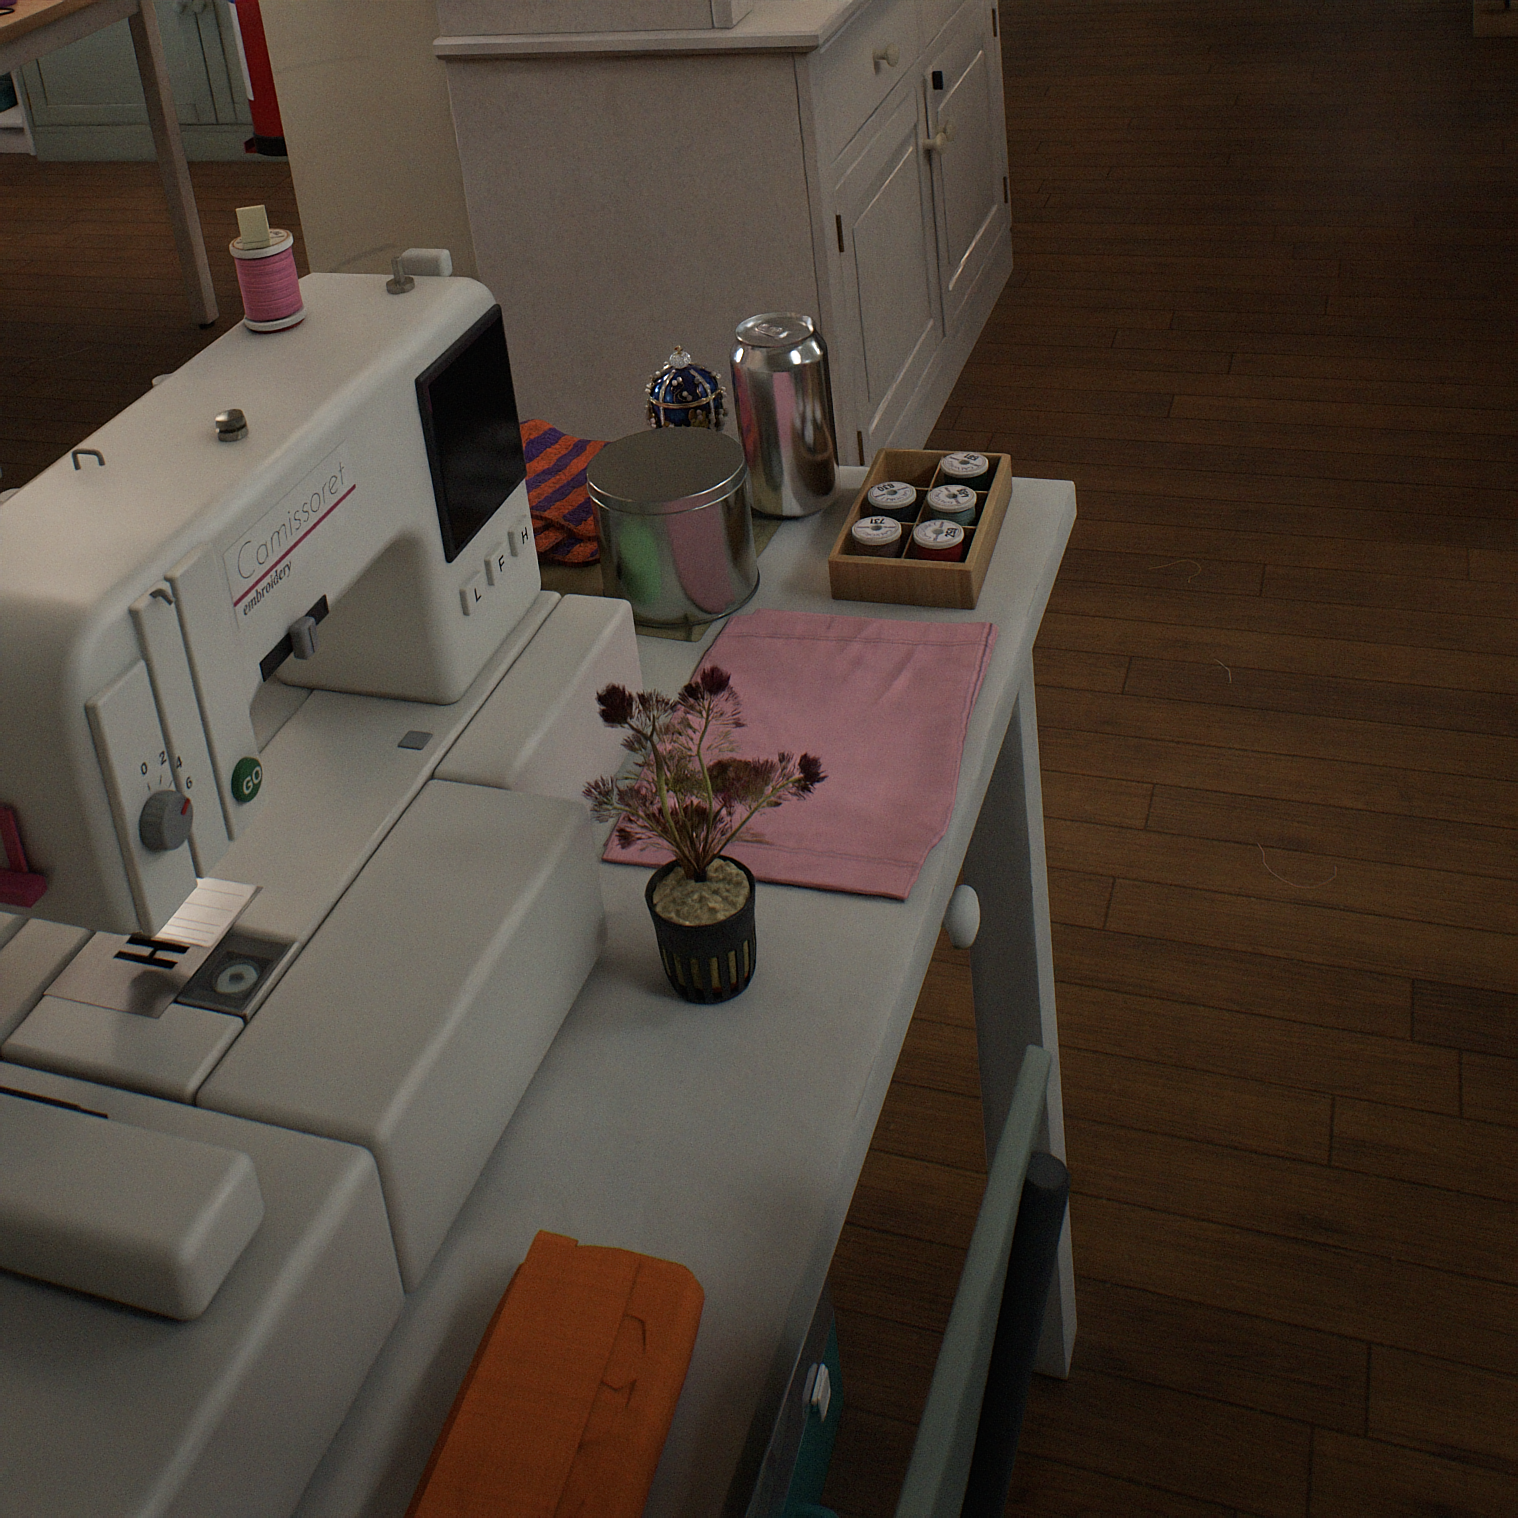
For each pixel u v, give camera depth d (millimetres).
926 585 1182
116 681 730
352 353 935
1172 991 1859
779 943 927
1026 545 1240
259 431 864
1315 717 2225
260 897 873
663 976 916
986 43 3350
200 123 4941
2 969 850
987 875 1356
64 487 836
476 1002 802
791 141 2442
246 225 956
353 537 895
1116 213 3793
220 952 844
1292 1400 1456
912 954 910
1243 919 1937
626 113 2518
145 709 743
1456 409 2867
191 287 3827
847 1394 1509
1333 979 1846
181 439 867
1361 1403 1447
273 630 834
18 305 4134
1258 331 3207
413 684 998
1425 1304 1516
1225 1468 1414
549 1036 869
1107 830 2089
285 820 924
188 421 885
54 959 851
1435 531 2562
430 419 955
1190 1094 1740
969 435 2995
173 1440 622
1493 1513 1359
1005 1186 650
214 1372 644
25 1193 683
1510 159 3786
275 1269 680
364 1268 719
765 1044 867
